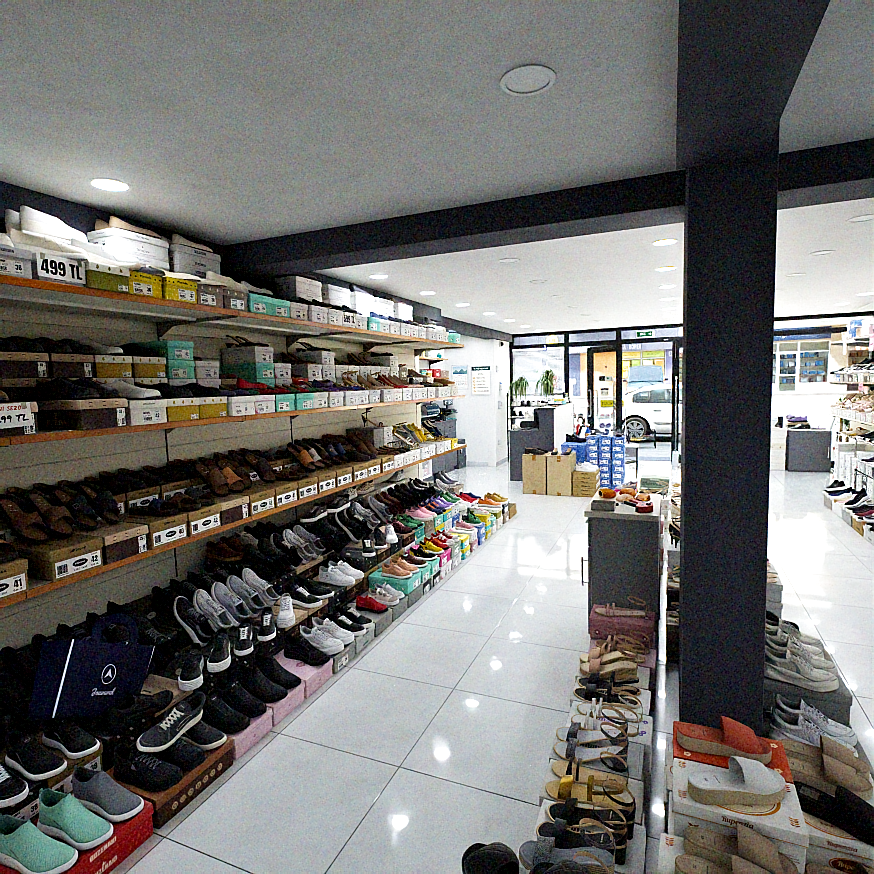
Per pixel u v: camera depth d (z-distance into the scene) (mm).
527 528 5677
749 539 2006
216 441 3777
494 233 2754
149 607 3074
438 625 3469
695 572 2089
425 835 1861
